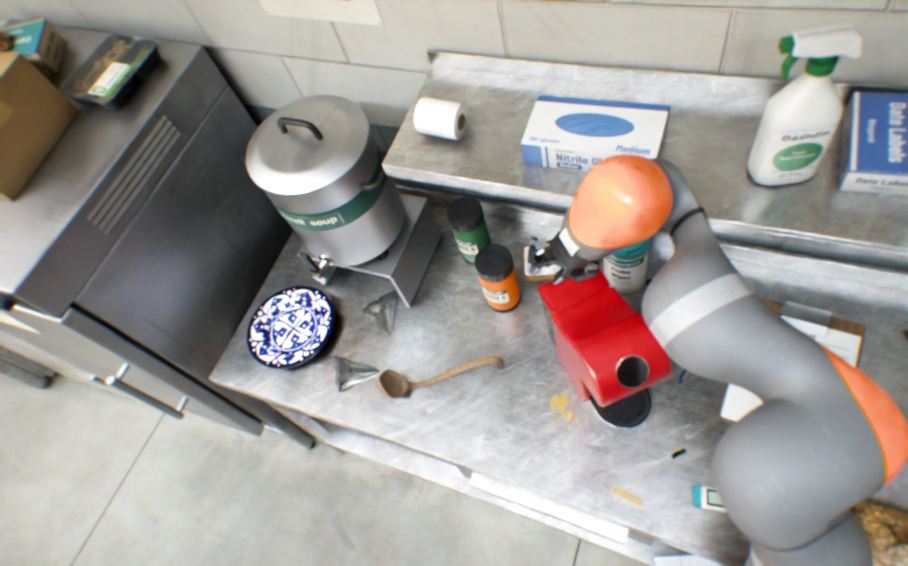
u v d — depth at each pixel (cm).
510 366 154.4
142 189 149.2
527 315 160.4
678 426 139.0
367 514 233.7
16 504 267.9
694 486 130.7
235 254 182.6
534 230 173.1
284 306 175.9
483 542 220.2
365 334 167.9
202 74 158.4
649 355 118.4
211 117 163.7
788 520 71.9
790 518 71.8
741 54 108.5
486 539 220.5
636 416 140.7
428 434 150.2
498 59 127.7
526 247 164.9
